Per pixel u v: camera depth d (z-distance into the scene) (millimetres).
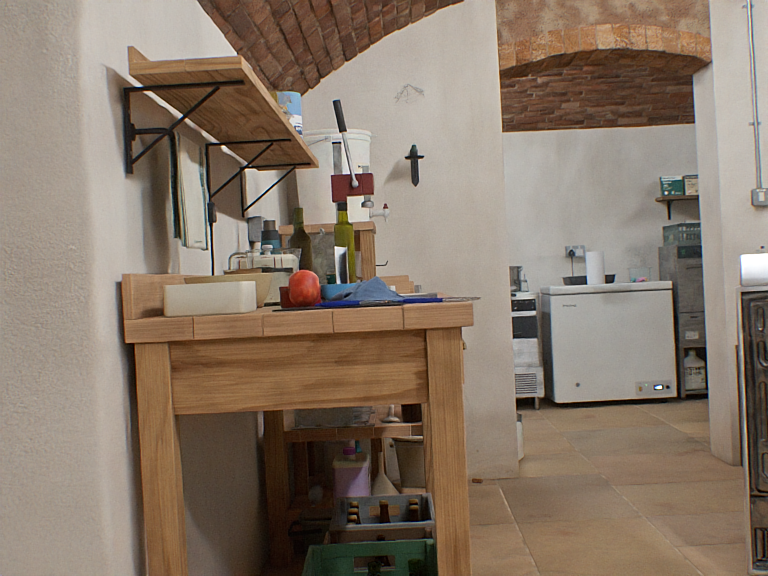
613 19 4780
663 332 7116
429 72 4801
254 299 2045
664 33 4771
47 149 1775
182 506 1935
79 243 1779
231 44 3365
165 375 1887
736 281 4781
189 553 2392
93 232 1786
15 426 1782
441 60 4799
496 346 4807
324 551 2380
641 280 7181
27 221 1778
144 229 2125
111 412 1822
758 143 4748
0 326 1782
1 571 1788
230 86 2029
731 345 4784
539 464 5116
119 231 1931
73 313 1778
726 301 4783
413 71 4802
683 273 7231
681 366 7267
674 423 6210
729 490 4285
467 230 4805
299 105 3465
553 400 7228
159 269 2237
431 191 4806
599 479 4667
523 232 7790
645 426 6167
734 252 4779
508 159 7787
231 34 3282
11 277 1779
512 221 7791
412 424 3552
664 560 3311
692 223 7263
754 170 4773
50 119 1774
